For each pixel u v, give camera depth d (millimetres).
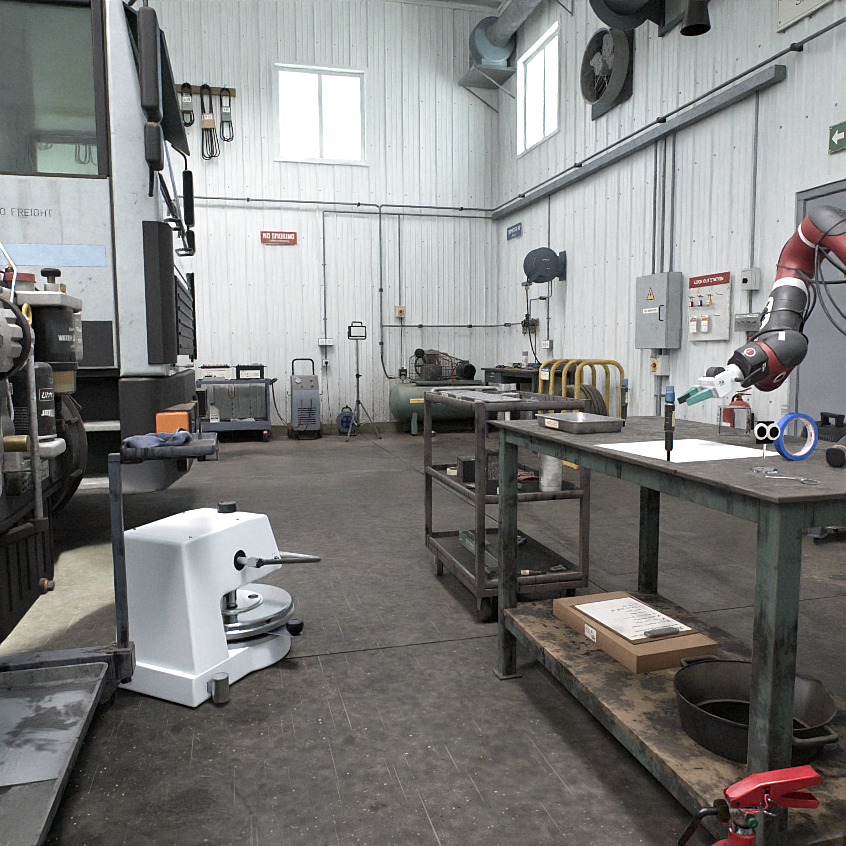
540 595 3199
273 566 2558
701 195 5571
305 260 9254
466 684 2349
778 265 1966
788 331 1694
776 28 4700
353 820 1667
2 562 1545
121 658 2154
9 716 1873
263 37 8877
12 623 1598
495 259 9870
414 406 9202
